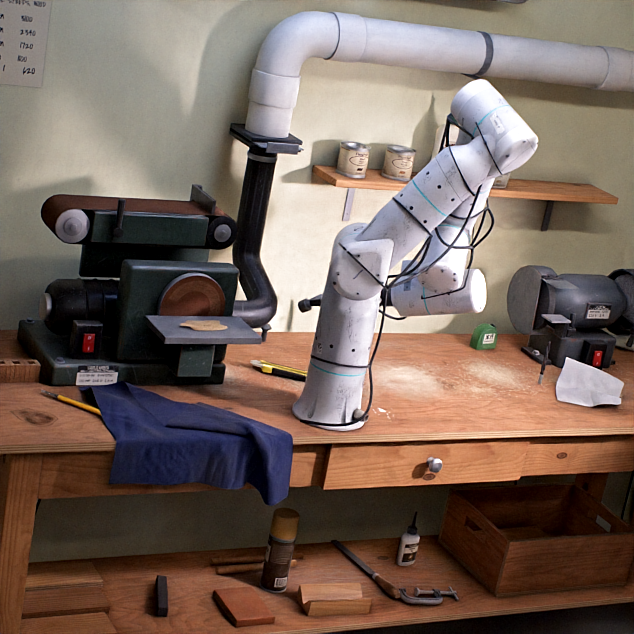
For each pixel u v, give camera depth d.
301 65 3.523
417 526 4.231
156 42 3.342
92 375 3.141
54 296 3.184
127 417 2.999
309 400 3.178
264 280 3.461
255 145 3.363
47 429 2.907
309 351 3.609
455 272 3.200
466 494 3.980
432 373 3.622
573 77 3.707
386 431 3.217
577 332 3.873
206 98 3.447
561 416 3.504
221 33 3.403
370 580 3.733
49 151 3.326
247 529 3.967
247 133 3.380
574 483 4.149
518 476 3.460
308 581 3.669
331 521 4.085
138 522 3.804
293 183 3.633
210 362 3.176
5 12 3.165
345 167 3.577
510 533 4.025
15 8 3.171
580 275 3.846
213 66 3.425
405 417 3.315
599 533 4.044
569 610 4.314
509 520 4.087
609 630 4.244
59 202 3.104
